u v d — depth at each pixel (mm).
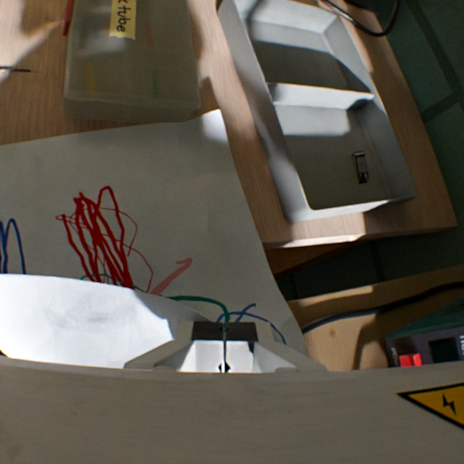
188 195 251
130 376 78
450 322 238
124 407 67
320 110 334
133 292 131
